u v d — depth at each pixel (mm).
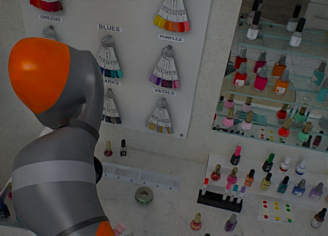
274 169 1298
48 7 1038
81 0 1029
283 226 1187
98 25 1071
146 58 1113
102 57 1123
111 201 1206
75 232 507
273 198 1246
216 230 1153
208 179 1167
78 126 586
